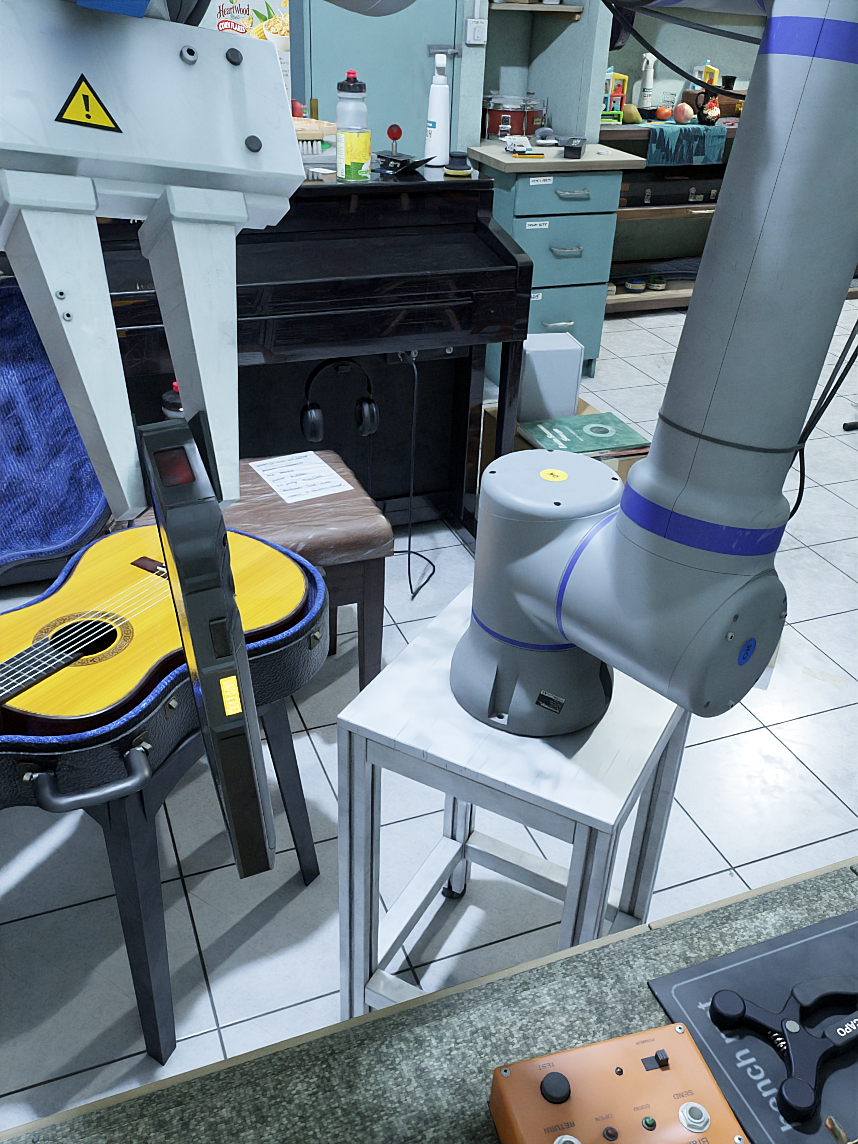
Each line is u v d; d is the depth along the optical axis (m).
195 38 0.364
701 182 4.477
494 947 1.645
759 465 0.917
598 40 3.581
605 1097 0.548
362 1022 0.634
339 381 2.542
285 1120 0.575
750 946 0.686
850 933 0.699
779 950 0.684
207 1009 1.528
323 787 1.944
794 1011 0.631
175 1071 1.442
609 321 4.566
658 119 4.439
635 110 4.235
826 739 2.127
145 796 1.291
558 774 1.116
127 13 0.341
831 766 2.055
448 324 2.231
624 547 0.987
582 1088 0.552
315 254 2.210
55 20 0.335
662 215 4.398
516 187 3.426
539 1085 0.552
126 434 0.329
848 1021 0.624
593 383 3.881
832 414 3.707
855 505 3.075
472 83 3.492
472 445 2.662
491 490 1.083
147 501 0.329
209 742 0.376
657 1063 0.565
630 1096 0.549
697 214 4.461
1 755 1.179
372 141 3.461
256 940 1.638
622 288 4.673
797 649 2.406
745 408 0.895
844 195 0.825
